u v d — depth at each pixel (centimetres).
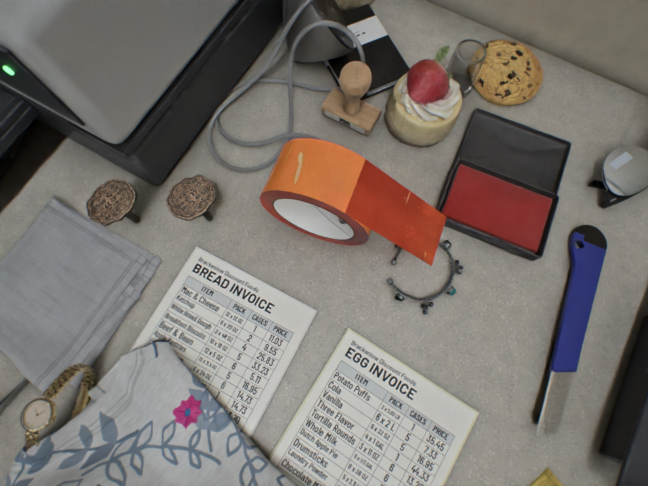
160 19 28.6
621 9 37.4
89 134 32.5
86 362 34.8
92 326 35.5
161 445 31.5
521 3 41.7
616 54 41.2
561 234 38.5
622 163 38.2
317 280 37.2
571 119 42.2
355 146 41.2
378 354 35.1
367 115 40.3
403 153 41.0
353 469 32.5
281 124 41.9
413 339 35.6
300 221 37.0
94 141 34.0
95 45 24.9
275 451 32.8
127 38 26.8
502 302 36.6
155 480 30.3
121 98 29.0
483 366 35.0
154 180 37.8
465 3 44.9
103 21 24.6
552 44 43.9
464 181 38.5
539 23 42.6
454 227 37.9
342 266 37.5
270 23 42.3
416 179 40.1
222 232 38.5
